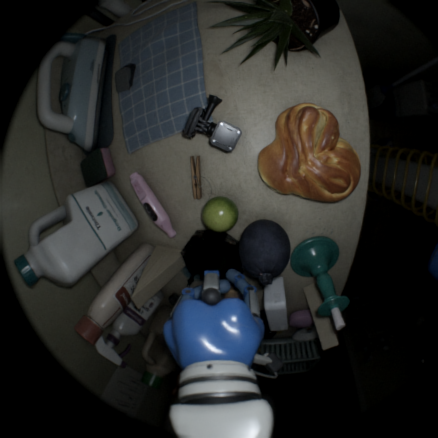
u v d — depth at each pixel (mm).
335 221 255
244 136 224
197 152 238
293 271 301
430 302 562
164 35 158
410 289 799
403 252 1263
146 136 234
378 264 1343
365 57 447
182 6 135
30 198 129
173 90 203
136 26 149
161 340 306
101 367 156
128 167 259
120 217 255
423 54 207
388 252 1280
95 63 149
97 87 183
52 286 145
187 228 290
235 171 243
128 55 176
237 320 106
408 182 441
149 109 217
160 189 267
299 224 263
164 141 236
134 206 288
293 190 205
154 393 253
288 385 1242
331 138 168
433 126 758
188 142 234
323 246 263
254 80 192
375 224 1190
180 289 363
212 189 257
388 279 1061
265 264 186
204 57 182
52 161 175
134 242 324
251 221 270
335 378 1139
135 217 293
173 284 359
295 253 274
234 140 194
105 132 233
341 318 147
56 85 130
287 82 188
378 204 1124
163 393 289
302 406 850
